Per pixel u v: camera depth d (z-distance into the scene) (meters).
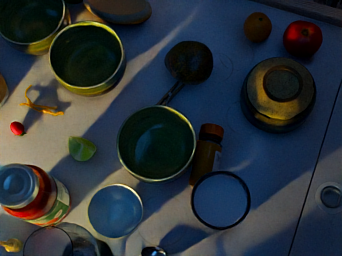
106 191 0.746
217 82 0.845
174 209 0.787
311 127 0.818
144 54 0.864
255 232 0.773
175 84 0.836
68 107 0.841
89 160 0.814
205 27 0.875
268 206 0.784
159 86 0.846
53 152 0.820
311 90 0.774
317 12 0.854
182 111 0.832
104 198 0.758
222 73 0.849
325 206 0.791
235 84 0.843
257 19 0.820
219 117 0.828
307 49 0.808
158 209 0.788
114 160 0.813
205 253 0.767
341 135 0.812
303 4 0.859
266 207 0.784
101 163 0.812
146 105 0.837
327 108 0.826
